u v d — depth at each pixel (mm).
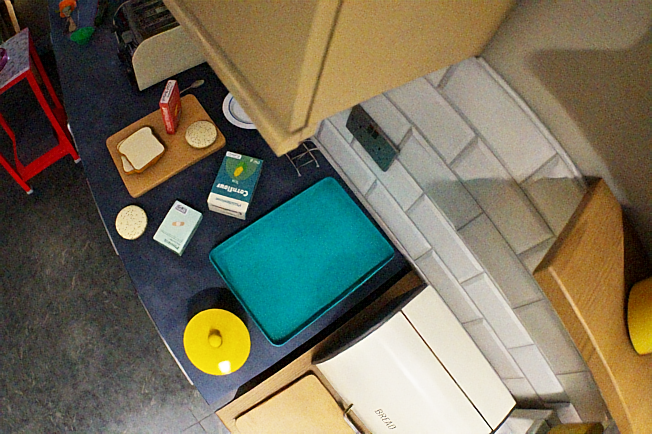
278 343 762
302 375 754
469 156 585
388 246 904
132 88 965
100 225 1635
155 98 967
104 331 1431
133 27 828
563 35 340
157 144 846
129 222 787
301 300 824
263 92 327
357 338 663
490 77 470
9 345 1214
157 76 956
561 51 356
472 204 637
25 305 1340
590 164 399
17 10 1613
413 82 602
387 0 232
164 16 860
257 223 859
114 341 1426
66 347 1334
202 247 826
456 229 713
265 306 800
